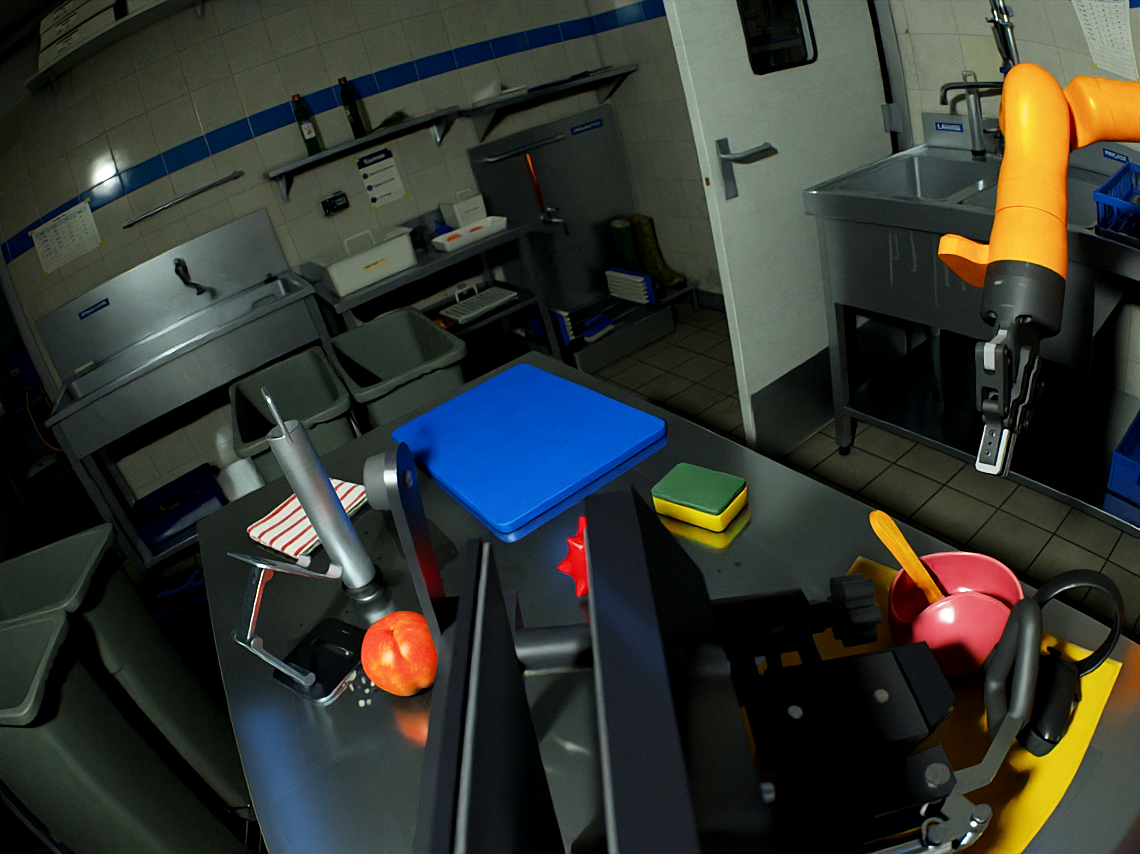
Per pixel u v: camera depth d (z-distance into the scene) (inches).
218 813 53.36
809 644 14.93
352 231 118.18
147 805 39.39
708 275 137.16
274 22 98.86
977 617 17.87
